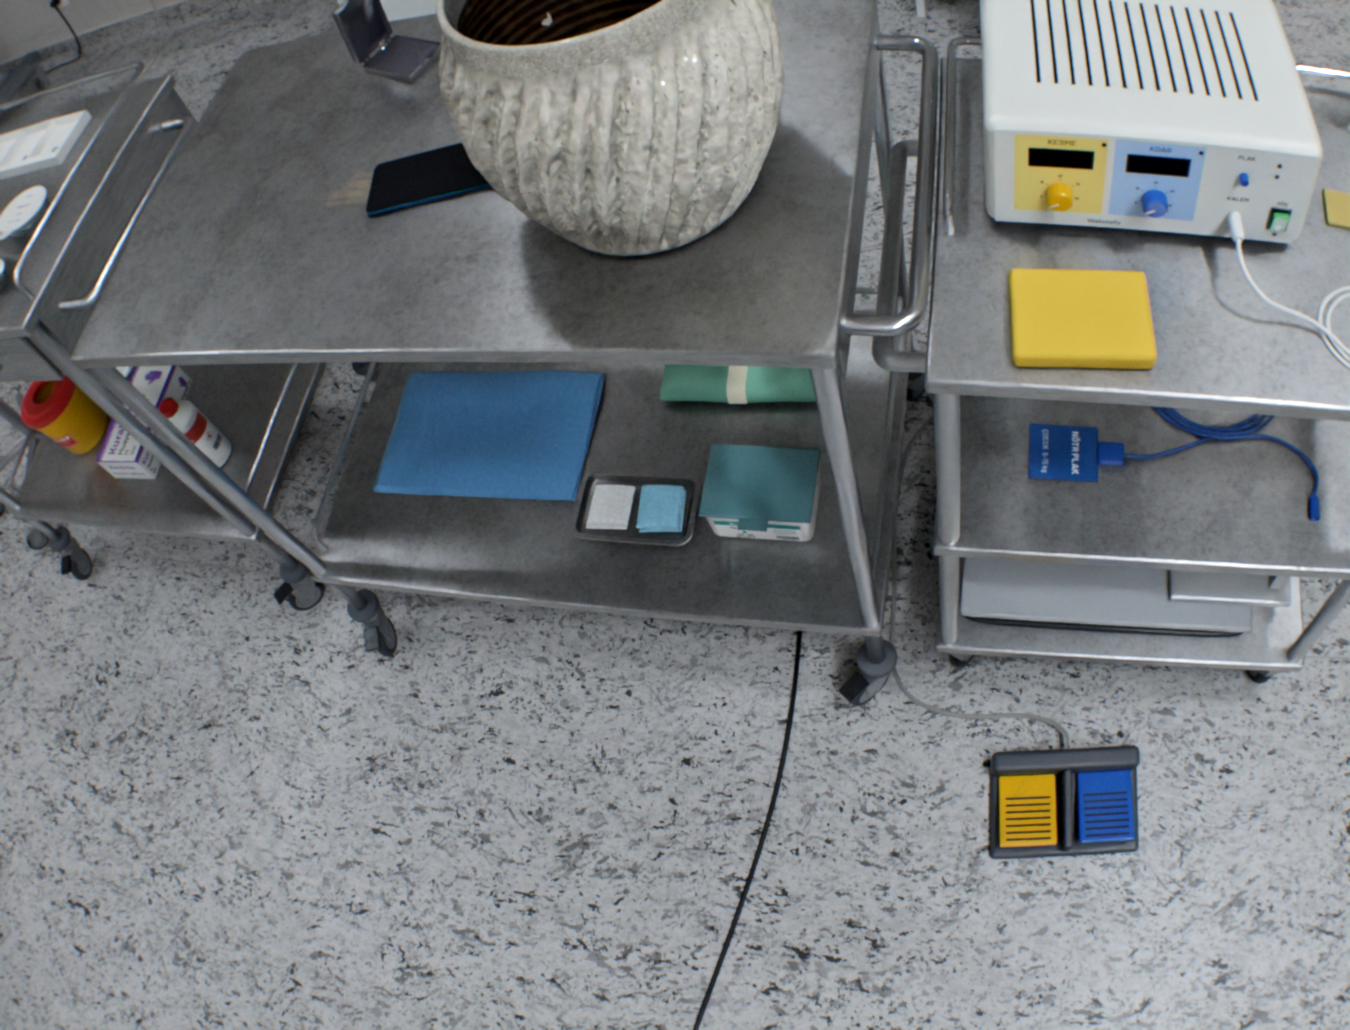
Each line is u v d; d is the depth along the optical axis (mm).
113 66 3283
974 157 1035
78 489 1894
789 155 1003
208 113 1296
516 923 1606
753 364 916
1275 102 814
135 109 1368
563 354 953
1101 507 1194
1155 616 1396
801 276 929
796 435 1594
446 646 1864
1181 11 890
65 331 1266
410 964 1603
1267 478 1159
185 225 1181
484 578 1595
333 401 2193
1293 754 1453
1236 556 1126
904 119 2228
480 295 1001
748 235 964
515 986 1556
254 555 2053
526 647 1831
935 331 946
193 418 1719
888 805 1577
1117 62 870
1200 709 1527
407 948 1617
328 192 1135
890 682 1667
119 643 2031
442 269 1030
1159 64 860
